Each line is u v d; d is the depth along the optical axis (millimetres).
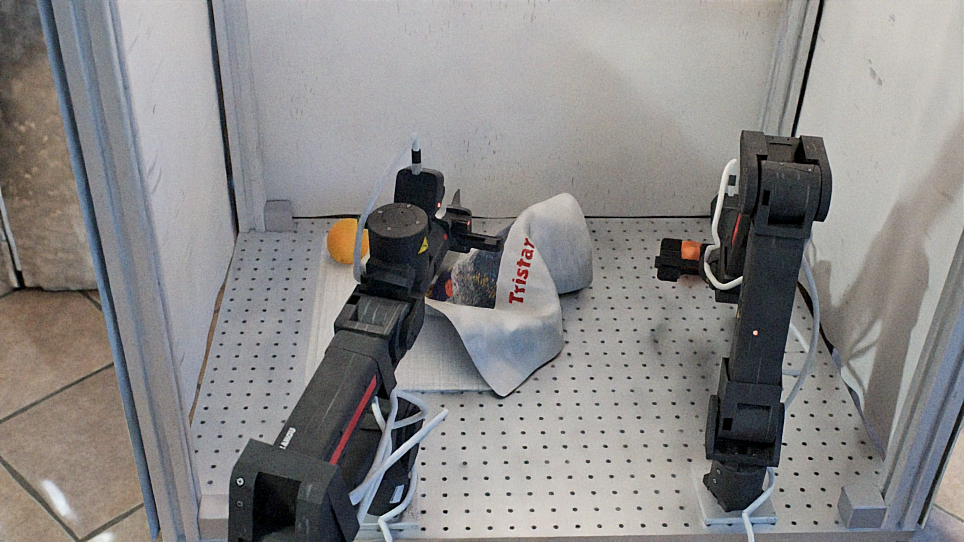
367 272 1115
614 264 1665
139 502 2310
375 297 1107
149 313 1017
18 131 2606
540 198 1755
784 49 1571
